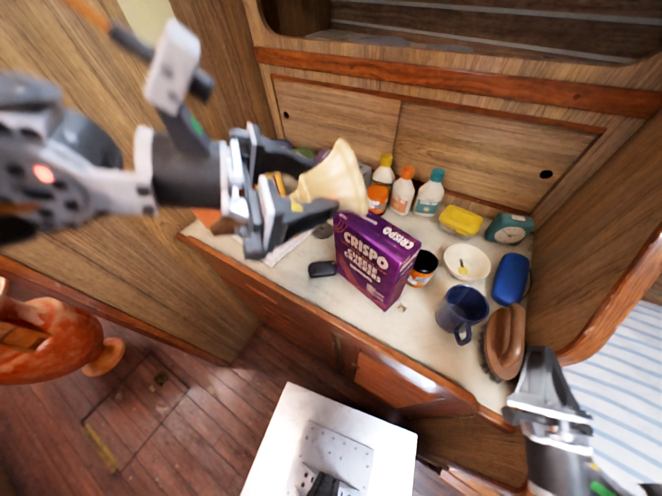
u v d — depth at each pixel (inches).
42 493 38.73
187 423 43.80
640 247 12.33
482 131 22.00
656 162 13.73
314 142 33.02
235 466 39.83
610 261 13.85
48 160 4.75
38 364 36.59
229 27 24.14
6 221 5.64
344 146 8.15
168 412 44.99
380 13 30.56
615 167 17.15
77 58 16.41
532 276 22.00
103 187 5.40
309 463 25.75
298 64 25.60
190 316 34.88
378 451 26.42
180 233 27.73
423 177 28.58
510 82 17.99
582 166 19.60
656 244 11.53
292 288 22.65
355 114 26.89
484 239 25.42
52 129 4.92
